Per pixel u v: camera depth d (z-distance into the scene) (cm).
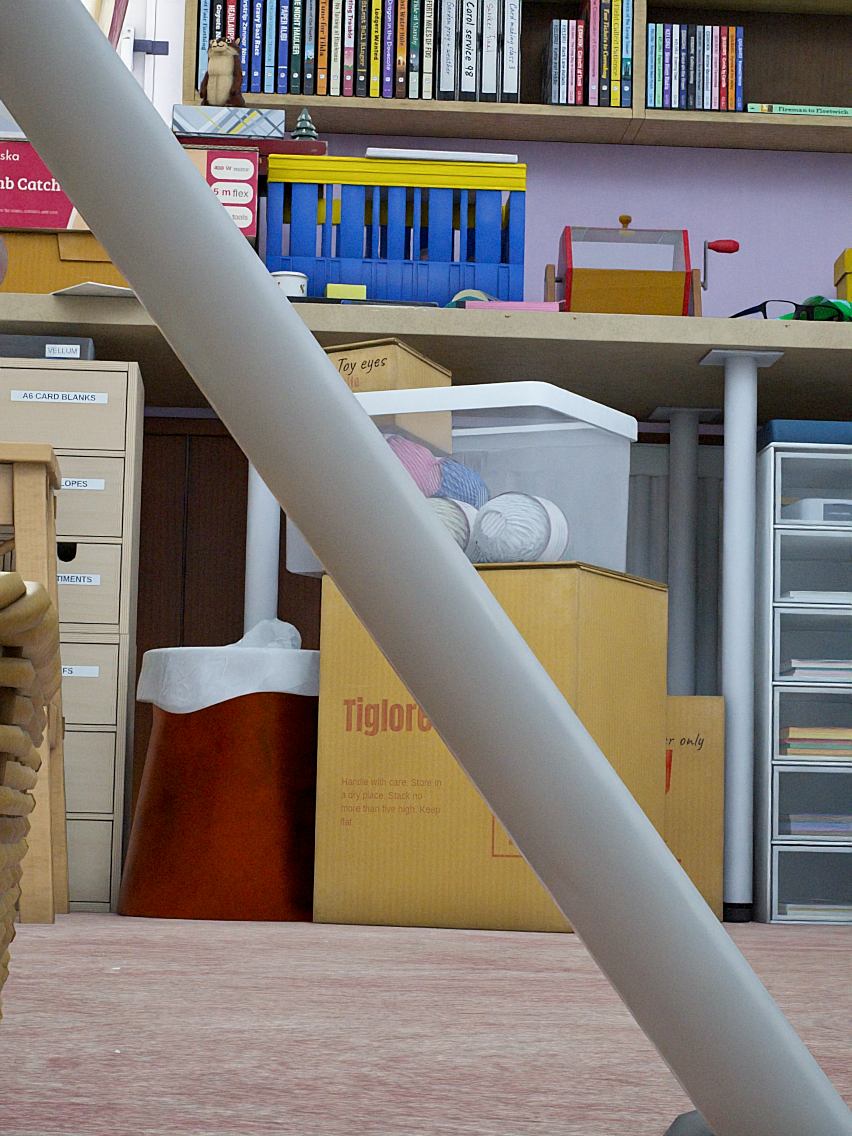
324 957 198.9
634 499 369.2
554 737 43.9
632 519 369.1
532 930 264.4
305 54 368.3
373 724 274.9
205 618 372.4
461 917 268.1
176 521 373.5
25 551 273.6
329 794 276.5
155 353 330.0
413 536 44.1
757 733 320.9
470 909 267.7
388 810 273.1
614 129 376.3
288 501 44.5
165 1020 127.9
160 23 399.3
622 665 276.5
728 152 385.5
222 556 373.5
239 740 283.5
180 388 355.5
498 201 342.8
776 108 371.7
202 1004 140.6
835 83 387.1
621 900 43.6
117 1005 138.2
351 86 368.4
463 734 44.0
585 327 315.0
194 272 44.2
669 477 369.5
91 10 376.1
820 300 322.6
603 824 43.7
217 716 284.5
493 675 43.8
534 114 369.6
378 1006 142.3
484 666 43.8
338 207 364.6
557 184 383.4
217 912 278.7
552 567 268.2
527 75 384.3
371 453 44.3
